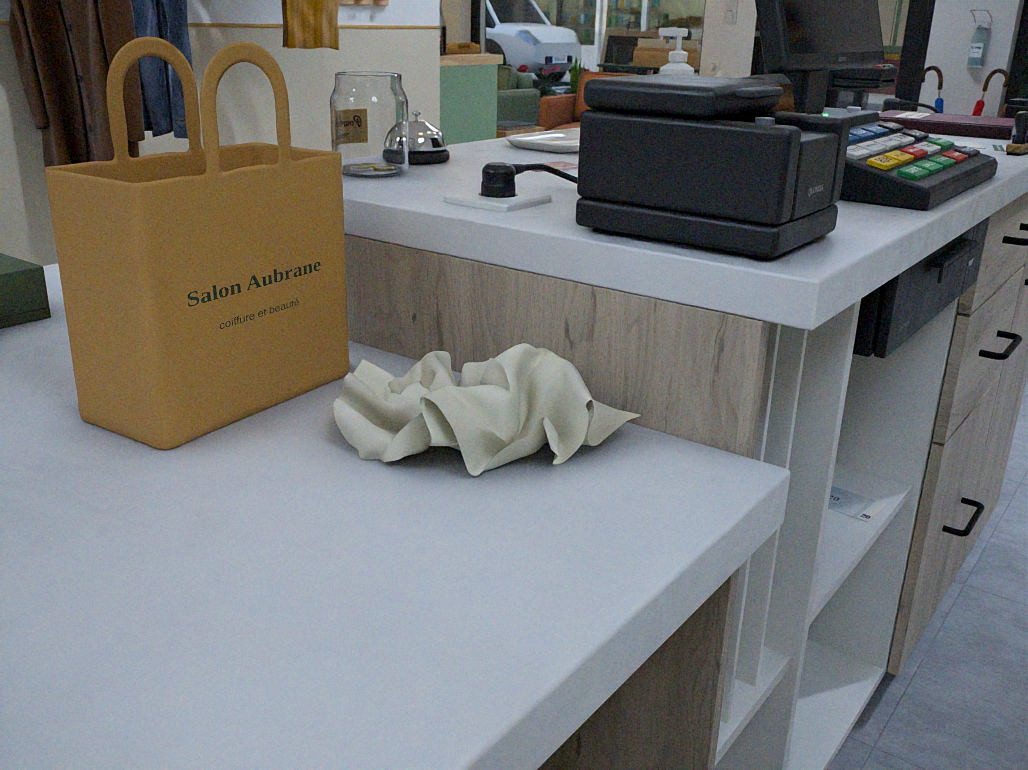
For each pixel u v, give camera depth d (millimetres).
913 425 1430
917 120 1722
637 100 791
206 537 648
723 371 785
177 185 727
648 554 642
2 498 692
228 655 531
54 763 452
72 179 734
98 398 801
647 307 811
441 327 960
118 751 461
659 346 815
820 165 791
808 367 995
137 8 2459
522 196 979
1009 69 5248
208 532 655
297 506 692
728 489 734
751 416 782
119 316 752
